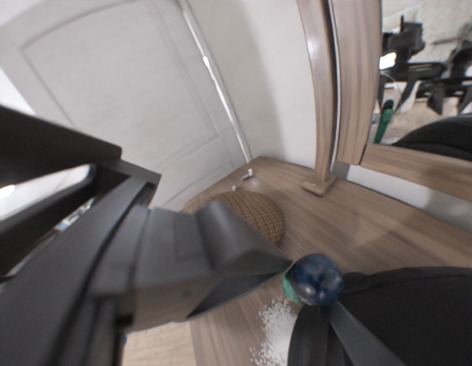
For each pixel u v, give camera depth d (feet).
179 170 1.718
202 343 0.221
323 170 0.620
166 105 1.197
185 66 1.058
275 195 0.852
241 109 1.397
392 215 0.296
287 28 0.314
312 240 0.461
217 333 0.253
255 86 0.897
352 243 0.343
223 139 1.929
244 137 1.861
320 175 0.667
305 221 0.565
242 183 1.209
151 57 0.762
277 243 0.427
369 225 0.346
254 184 1.099
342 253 0.338
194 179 1.940
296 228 0.558
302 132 0.828
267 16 0.310
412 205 0.262
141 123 1.110
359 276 0.212
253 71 0.770
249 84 0.937
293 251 0.464
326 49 0.205
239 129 1.762
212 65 1.078
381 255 0.232
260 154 1.782
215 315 0.322
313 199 0.657
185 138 1.570
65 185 4.059
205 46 0.871
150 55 0.741
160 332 0.460
